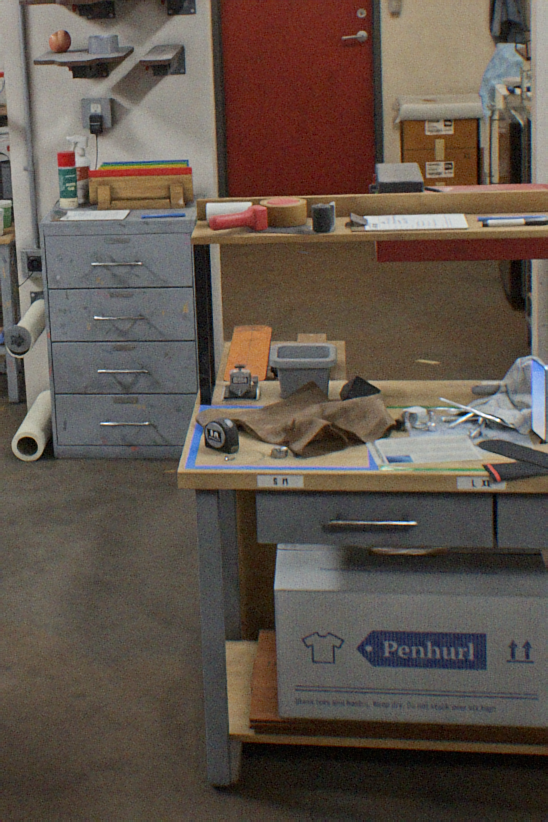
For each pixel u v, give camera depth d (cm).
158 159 554.4
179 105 549.0
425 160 881.7
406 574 327.3
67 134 558.9
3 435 562.4
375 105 939.1
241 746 346.2
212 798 326.9
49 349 528.3
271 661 354.8
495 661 318.5
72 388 529.6
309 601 323.4
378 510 310.4
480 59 916.9
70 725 359.8
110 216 521.1
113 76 551.4
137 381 524.6
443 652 320.2
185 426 524.6
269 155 962.3
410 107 877.4
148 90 550.1
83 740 353.0
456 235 332.6
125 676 381.0
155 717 360.9
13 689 378.2
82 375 527.9
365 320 681.8
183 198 530.5
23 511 490.0
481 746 321.1
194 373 520.3
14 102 560.2
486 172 765.1
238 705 342.6
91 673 383.6
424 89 926.6
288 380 351.1
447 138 877.0
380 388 356.3
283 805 322.8
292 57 947.6
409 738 324.4
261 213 343.3
